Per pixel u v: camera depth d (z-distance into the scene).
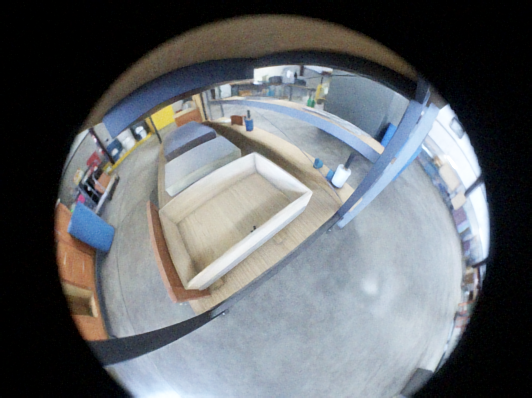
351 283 0.585
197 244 0.422
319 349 0.426
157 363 0.234
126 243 0.593
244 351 0.420
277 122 1.495
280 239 0.453
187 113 1.257
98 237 0.358
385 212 0.826
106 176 0.682
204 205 0.495
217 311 0.363
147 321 0.386
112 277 0.427
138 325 0.343
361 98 0.622
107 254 0.499
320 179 0.711
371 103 0.580
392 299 0.514
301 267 0.624
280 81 1.652
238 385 0.296
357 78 0.399
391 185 1.040
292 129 1.369
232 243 0.431
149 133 1.977
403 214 0.850
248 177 0.571
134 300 0.422
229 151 0.600
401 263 0.626
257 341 0.452
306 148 1.122
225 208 0.491
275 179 0.503
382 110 0.542
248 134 0.968
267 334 0.472
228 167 0.454
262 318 0.508
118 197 0.838
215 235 0.440
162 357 0.283
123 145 1.393
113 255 0.517
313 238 0.498
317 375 0.337
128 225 0.666
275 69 2.490
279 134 1.254
